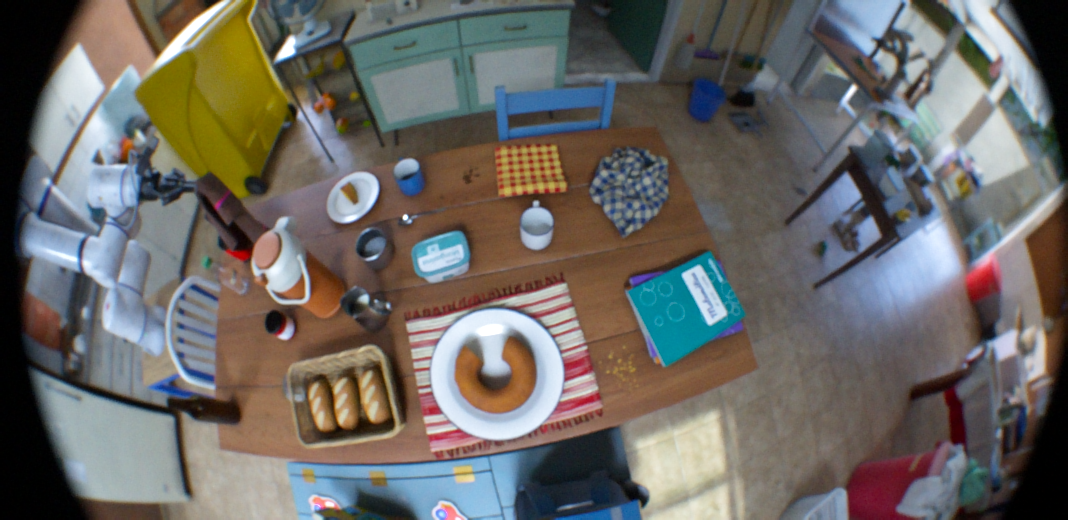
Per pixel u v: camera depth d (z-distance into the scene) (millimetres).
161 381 561
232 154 1442
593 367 742
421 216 894
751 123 2313
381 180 944
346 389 634
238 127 1426
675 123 2211
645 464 1282
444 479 856
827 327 1577
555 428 679
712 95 2182
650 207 891
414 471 858
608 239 887
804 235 1863
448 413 662
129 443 487
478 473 874
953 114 2084
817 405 1366
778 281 1703
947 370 1341
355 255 834
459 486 850
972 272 1685
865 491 910
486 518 807
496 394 646
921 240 1988
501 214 905
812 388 1414
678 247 886
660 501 1198
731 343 772
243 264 797
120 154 833
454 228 881
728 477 1231
